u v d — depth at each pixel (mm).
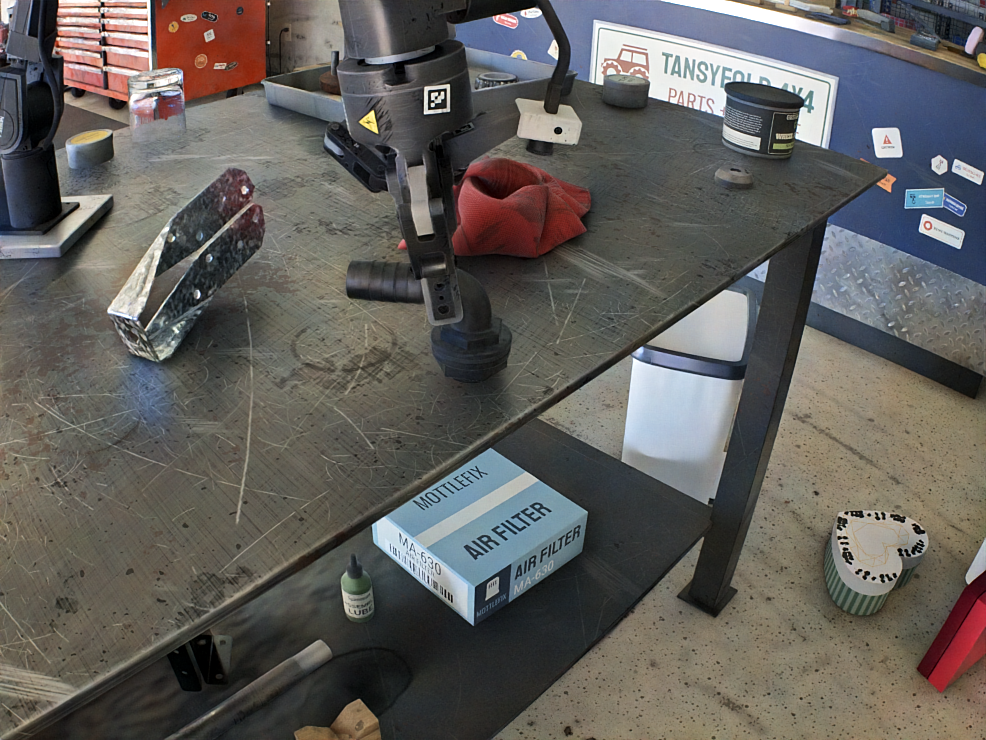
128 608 369
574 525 1277
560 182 858
